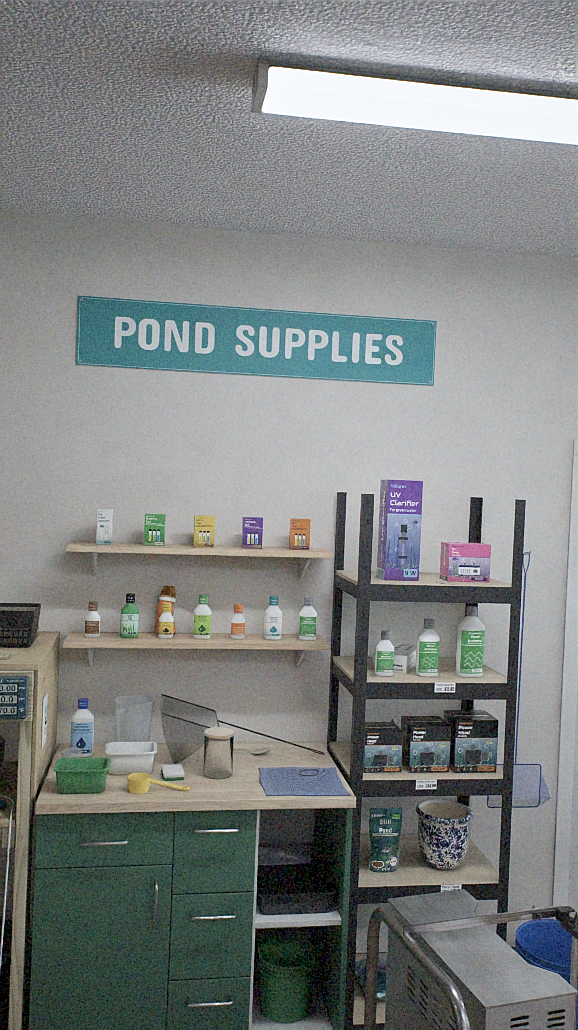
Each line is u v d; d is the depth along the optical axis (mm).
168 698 3100
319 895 2742
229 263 3107
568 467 3331
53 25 1755
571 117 1947
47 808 2516
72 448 3049
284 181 2585
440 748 2918
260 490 3155
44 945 2554
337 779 2802
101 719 3100
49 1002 2563
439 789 2859
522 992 1829
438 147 2288
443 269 3227
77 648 3078
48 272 3015
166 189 2698
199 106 2097
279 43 1786
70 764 2687
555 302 3298
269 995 2833
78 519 3062
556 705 3361
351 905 2826
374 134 2220
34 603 2897
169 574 3117
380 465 3219
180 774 2746
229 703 3168
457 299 3239
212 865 2621
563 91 1952
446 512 3265
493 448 3283
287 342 3143
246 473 3145
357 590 2820
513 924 3368
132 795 2602
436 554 3265
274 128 2207
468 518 3279
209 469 3124
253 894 2643
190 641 2963
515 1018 1940
